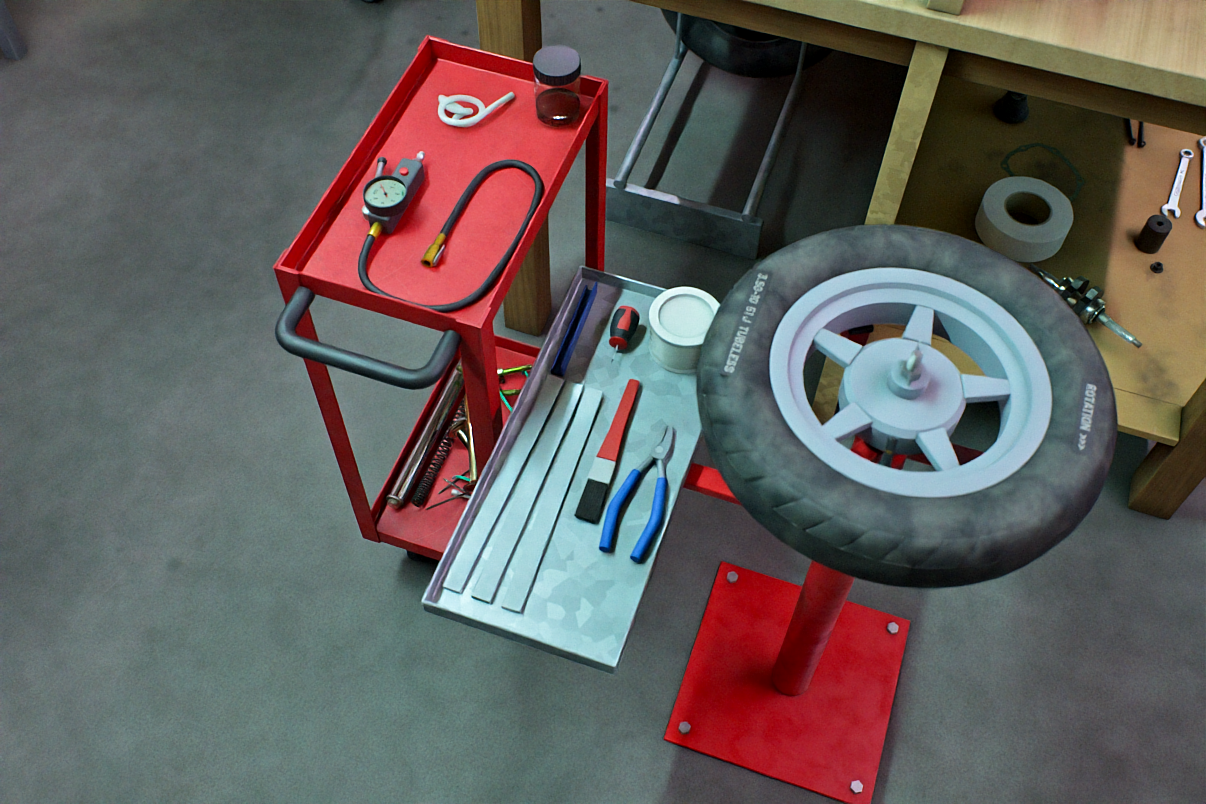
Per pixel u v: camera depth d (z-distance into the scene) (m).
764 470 1.124
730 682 1.876
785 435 1.144
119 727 1.826
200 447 2.108
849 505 1.099
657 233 2.406
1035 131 2.276
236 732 1.825
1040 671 1.902
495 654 1.902
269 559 1.988
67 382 2.181
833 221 2.434
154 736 1.819
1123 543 2.033
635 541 1.344
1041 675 1.898
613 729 1.837
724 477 1.177
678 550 2.011
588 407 1.435
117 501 2.045
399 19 2.763
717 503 2.062
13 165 2.483
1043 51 1.394
